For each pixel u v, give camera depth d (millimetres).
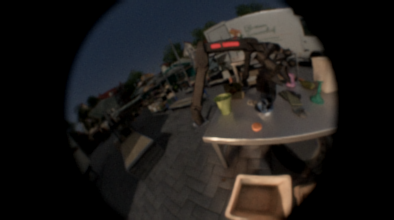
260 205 173
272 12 976
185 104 2183
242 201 245
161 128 1941
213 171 632
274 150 511
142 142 968
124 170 884
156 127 2146
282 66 183
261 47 223
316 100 163
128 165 584
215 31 2490
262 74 441
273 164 419
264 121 310
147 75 2569
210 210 310
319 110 132
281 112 290
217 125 443
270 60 233
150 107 3436
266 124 291
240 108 487
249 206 199
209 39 2857
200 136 1162
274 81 288
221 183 498
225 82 3521
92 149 4701
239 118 413
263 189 248
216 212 283
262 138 249
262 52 240
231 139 321
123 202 317
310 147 265
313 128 122
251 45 236
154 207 353
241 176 264
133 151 826
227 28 2187
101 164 1184
